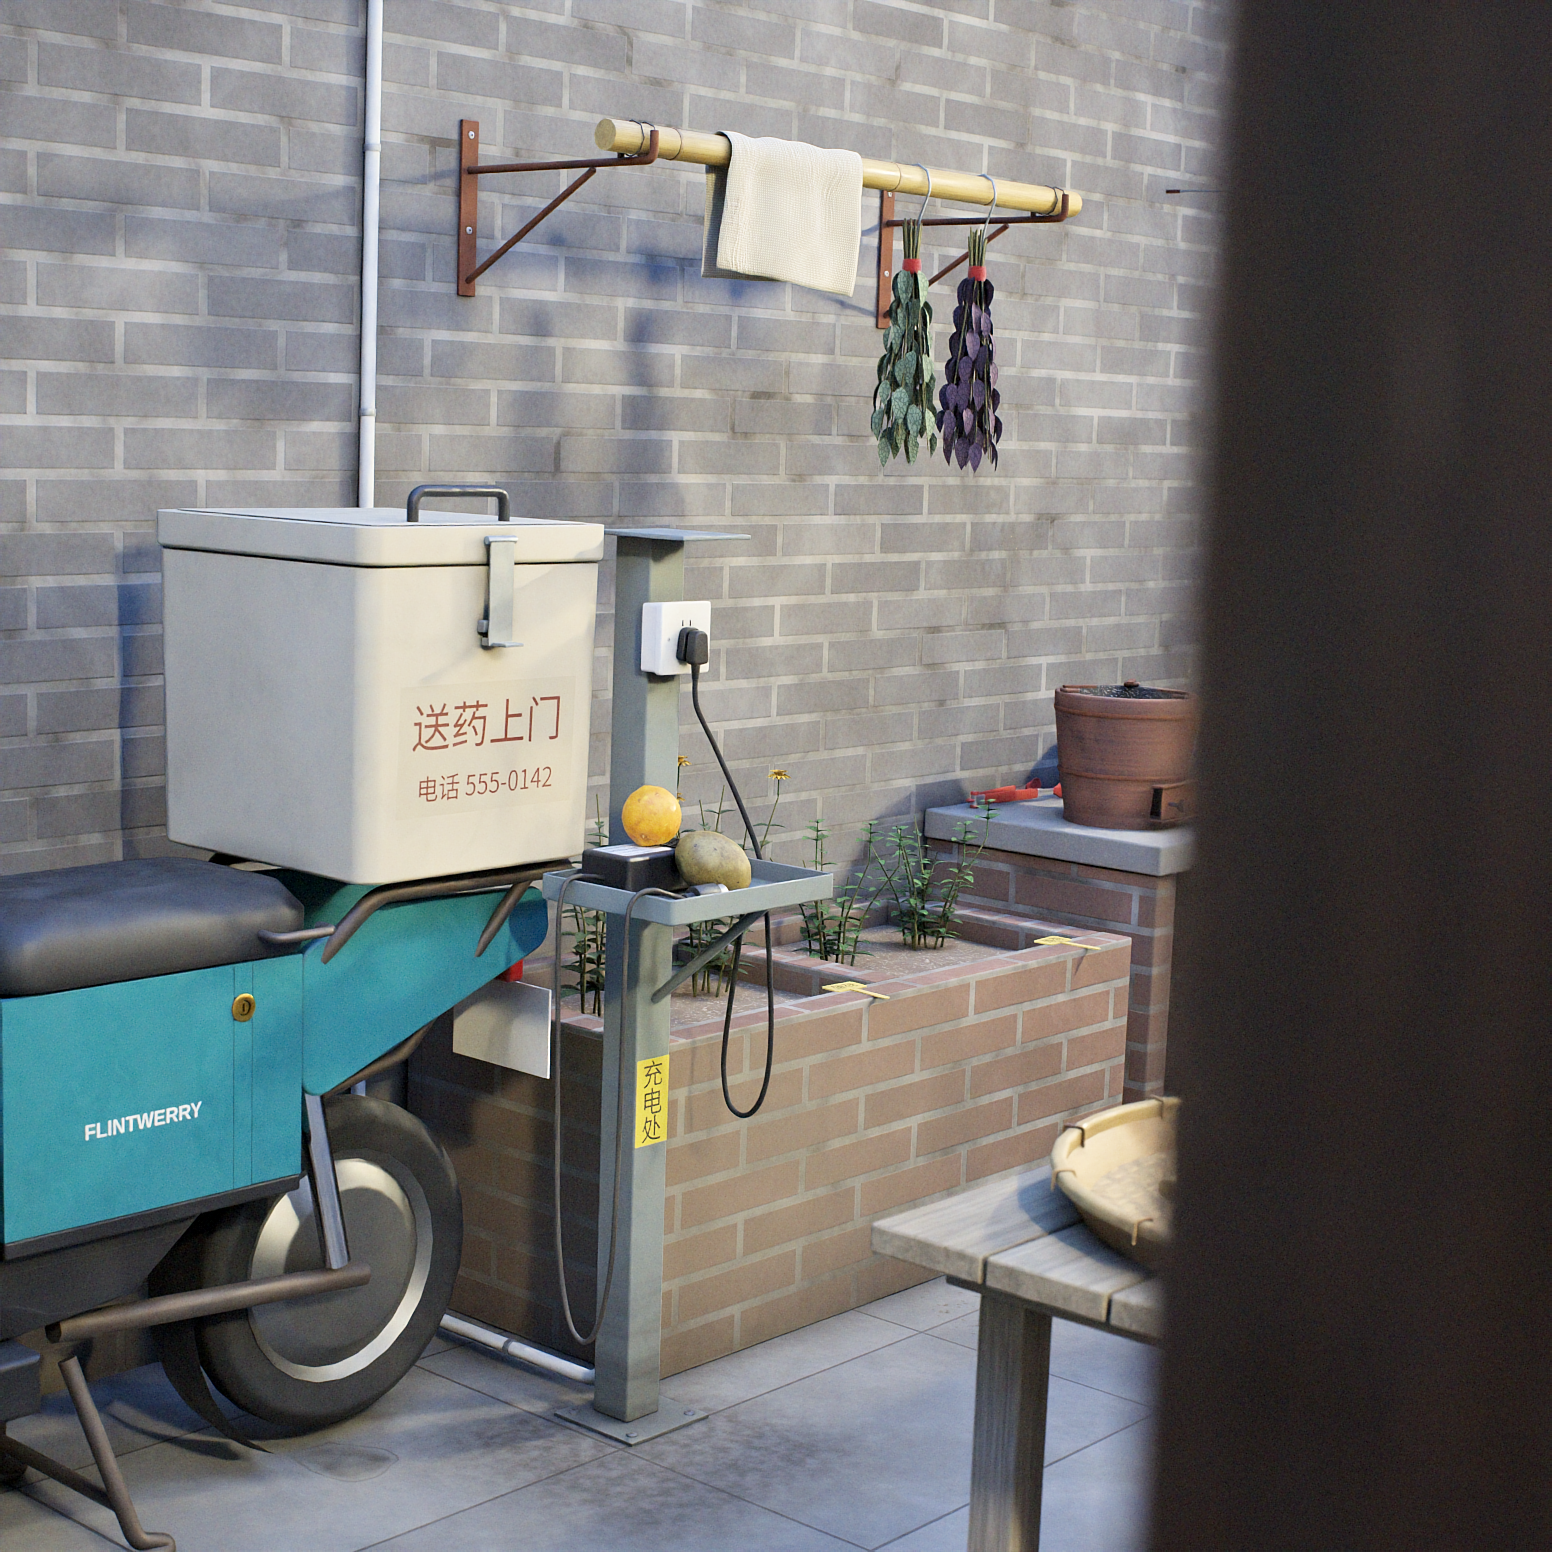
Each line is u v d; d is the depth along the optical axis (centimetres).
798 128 402.7
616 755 312.8
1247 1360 22.3
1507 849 20.3
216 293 324.0
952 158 432.6
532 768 300.2
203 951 275.1
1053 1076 399.0
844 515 422.4
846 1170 362.2
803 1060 352.0
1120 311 475.4
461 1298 359.1
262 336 330.2
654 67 377.3
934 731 447.8
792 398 409.3
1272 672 21.5
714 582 400.6
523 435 366.6
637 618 308.5
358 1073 299.5
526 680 297.3
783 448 409.1
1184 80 482.5
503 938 309.5
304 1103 291.8
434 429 353.9
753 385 402.0
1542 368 19.8
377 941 294.5
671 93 380.6
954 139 432.4
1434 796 20.7
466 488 294.1
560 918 293.6
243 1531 287.1
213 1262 295.1
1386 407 20.7
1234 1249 22.2
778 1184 351.2
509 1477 304.9
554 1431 319.3
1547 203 19.7
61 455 309.8
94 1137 267.9
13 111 299.1
